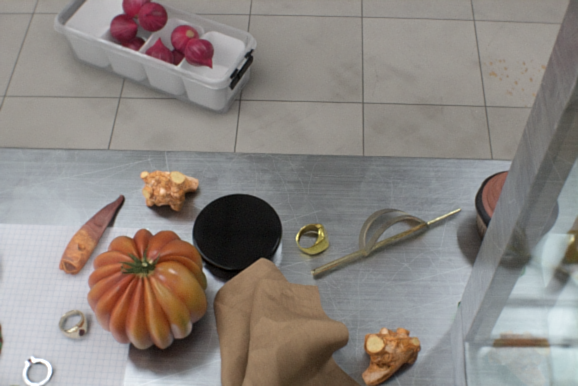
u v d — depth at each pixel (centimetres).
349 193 64.5
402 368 55.9
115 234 62.5
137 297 52.3
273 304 55.4
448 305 58.6
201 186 65.1
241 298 56.9
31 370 56.0
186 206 64.0
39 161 66.8
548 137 33.1
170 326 53.8
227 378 53.8
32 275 60.5
